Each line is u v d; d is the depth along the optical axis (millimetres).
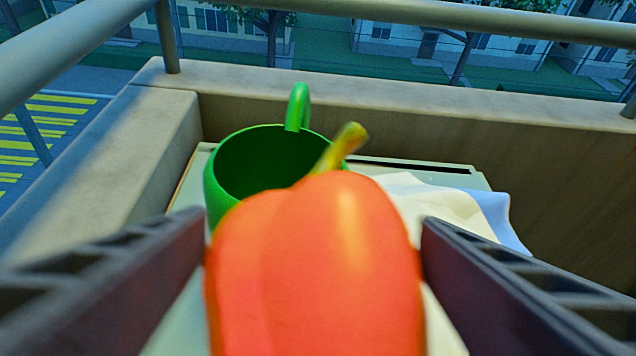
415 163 499
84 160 345
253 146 300
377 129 518
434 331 288
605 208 632
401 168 486
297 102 282
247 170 315
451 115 502
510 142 533
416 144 536
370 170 476
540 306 51
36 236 273
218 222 234
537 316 50
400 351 81
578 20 453
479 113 510
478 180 484
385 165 488
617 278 789
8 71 211
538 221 657
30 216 287
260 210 100
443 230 88
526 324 52
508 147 540
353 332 78
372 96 515
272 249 91
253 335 85
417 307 86
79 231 281
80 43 271
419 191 390
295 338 81
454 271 78
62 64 253
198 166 444
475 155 551
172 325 290
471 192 380
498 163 562
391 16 443
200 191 411
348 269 83
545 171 573
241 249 94
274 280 87
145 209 338
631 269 764
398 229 92
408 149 543
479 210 365
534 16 448
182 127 424
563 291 62
